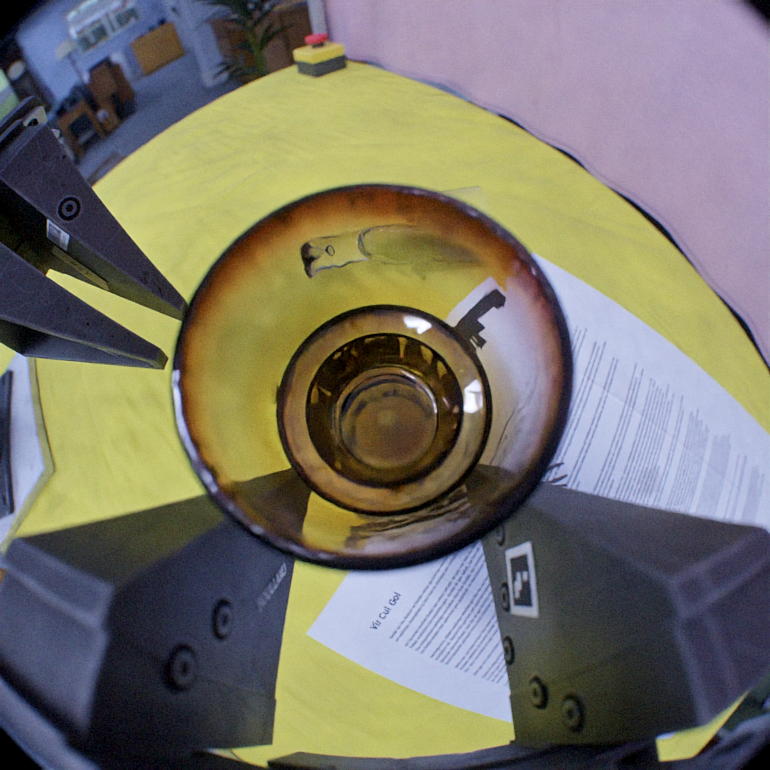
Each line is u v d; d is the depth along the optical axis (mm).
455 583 195
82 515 205
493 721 155
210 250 285
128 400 239
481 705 161
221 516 53
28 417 217
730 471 204
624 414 226
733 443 212
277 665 61
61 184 54
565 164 321
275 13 922
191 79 2193
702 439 216
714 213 214
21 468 199
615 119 236
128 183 348
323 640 183
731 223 199
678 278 269
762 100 78
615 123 239
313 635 184
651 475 210
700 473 206
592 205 298
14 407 221
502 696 163
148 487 216
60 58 1168
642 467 213
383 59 407
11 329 66
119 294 99
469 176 307
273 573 71
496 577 79
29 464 201
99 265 79
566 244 278
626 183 291
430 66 366
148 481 218
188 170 337
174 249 290
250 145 344
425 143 328
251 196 307
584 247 277
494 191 300
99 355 92
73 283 290
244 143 347
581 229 285
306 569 200
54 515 203
